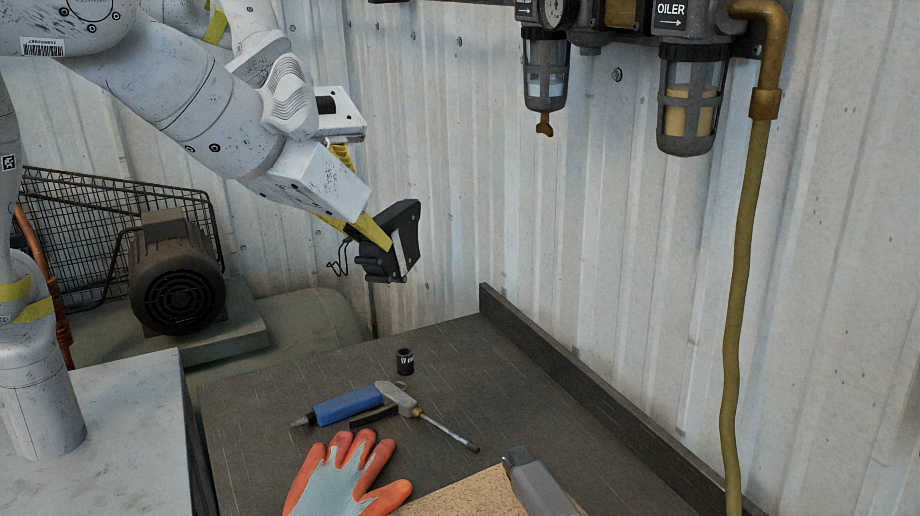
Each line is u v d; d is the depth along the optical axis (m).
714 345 0.764
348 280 2.131
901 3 0.501
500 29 1.058
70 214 1.704
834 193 0.587
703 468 0.739
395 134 1.622
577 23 0.693
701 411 0.805
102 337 1.523
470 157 1.258
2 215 0.857
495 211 1.209
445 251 1.477
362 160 1.932
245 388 1.013
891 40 0.513
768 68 0.525
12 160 0.847
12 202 0.865
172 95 0.460
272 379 1.033
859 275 0.582
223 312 1.567
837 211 0.588
